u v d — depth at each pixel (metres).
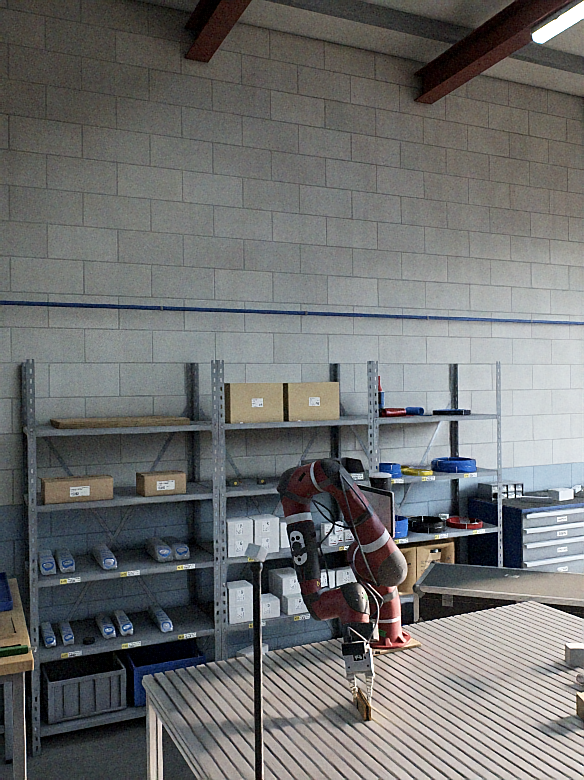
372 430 4.335
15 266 3.961
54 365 4.046
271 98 4.611
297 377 4.682
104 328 4.163
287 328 4.653
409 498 5.045
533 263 5.531
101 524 4.148
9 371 3.946
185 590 4.362
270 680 2.279
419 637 2.629
